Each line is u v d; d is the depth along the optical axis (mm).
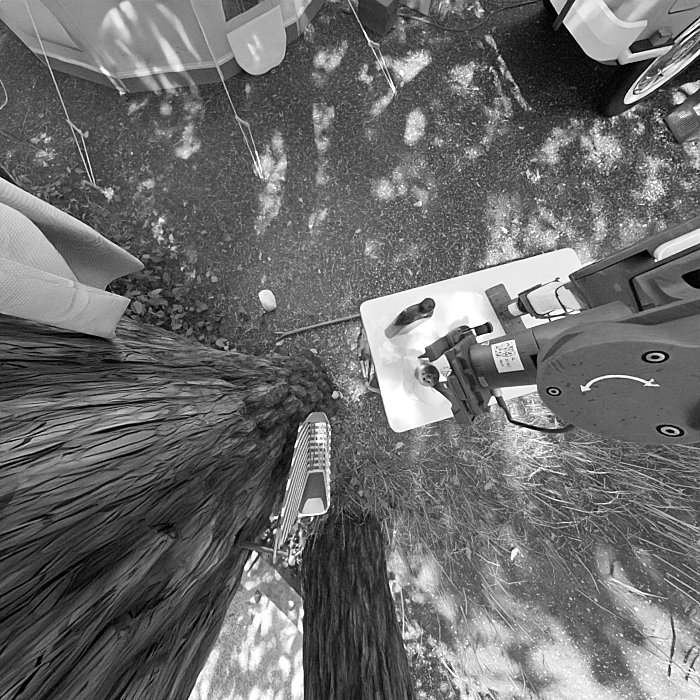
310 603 779
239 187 1412
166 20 1279
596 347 85
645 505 810
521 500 911
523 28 1678
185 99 1538
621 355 81
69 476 86
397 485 1053
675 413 74
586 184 1442
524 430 1060
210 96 1543
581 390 93
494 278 580
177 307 1095
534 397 1151
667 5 953
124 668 100
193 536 142
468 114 1532
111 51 1350
